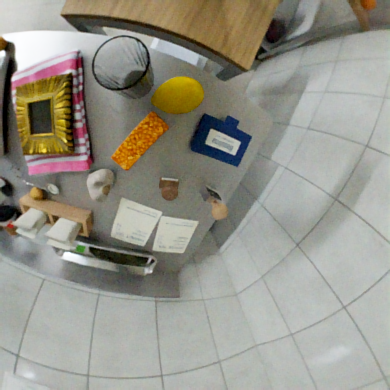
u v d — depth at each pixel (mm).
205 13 117
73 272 321
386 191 150
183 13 114
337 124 295
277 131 574
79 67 127
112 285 362
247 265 553
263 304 402
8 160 159
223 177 309
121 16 98
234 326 397
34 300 186
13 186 192
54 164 195
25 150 144
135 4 89
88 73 143
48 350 111
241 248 623
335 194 295
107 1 71
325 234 299
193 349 287
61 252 328
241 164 299
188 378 198
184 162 273
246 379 207
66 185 239
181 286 492
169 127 230
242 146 256
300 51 413
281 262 412
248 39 150
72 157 199
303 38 336
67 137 160
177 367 223
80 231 273
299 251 364
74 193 254
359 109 211
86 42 109
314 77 364
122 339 245
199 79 190
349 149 259
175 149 255
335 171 303
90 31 127
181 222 358
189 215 351
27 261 240
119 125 208
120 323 283
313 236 335
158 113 212
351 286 177
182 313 393
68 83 120
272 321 336
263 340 321
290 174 474
